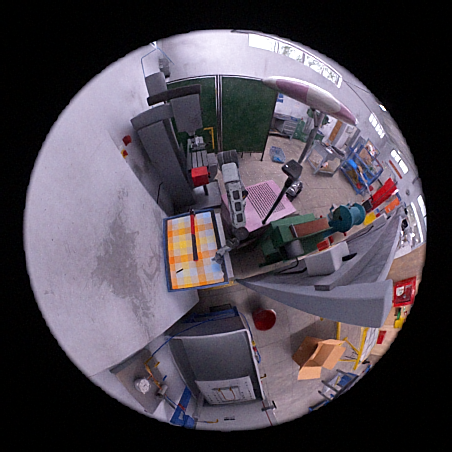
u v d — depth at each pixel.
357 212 0.749
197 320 1.176
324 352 0.773
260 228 1.176
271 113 1.357
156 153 0.913
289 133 2.835
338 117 0.194
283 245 0.876
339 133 2.839
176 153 1.060
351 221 0.689
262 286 0.398
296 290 0.201
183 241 0.776
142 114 0.516
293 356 0.951
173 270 0.701
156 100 0.456
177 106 0.574
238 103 1.182
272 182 1.370
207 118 1.386
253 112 1.354
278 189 1.328
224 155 0.540
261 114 1.390
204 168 1.089
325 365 0.518
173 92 0.442
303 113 2.394
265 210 1.208
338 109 0.141
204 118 1.375
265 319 1.267
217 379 0.413
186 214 0.847
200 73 1.149
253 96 1.054
